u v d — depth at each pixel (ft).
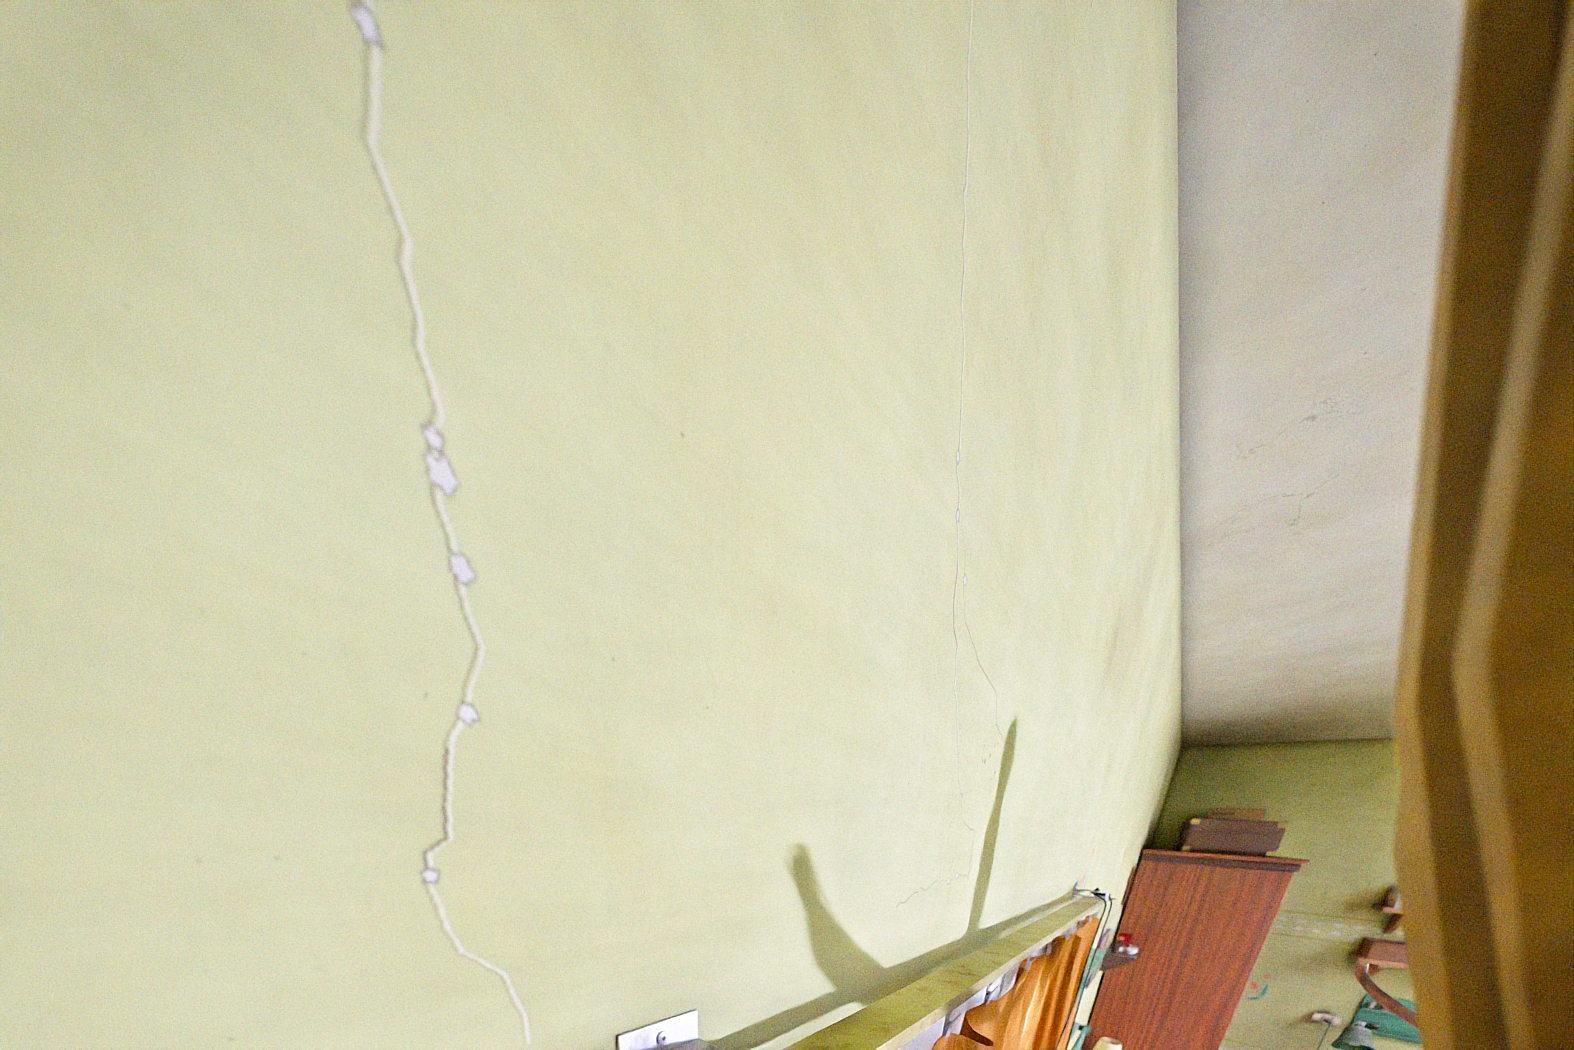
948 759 1.346
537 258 0.420
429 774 0.456
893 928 1.358
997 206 0.882
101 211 0.273
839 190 0.627
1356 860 8.985
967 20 0.716
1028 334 1.082
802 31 0.540
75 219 0.269
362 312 0.354
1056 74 0.914
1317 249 1.691
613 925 0.654
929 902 1.516
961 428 0.977
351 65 0.323
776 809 0.847
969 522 1.098
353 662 0.398
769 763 0.804
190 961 0.372
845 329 0.692
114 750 0.322
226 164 0.299
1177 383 2.187
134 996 0.356
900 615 0.984
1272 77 1.321
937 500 0.978
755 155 0.536
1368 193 1.541
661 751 0.641
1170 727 6.774
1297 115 1.387
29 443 0.275
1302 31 1.245
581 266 0.444
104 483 0.295
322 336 0.343
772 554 0.696
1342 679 5.785
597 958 0.648
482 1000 0.547
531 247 0.415
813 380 0.673
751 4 0.495
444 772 0.461
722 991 0.863
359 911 0.443
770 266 0.582
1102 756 3.209
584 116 0.419
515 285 0.414
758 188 0.548
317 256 0.333
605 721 0.572
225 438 0.324
